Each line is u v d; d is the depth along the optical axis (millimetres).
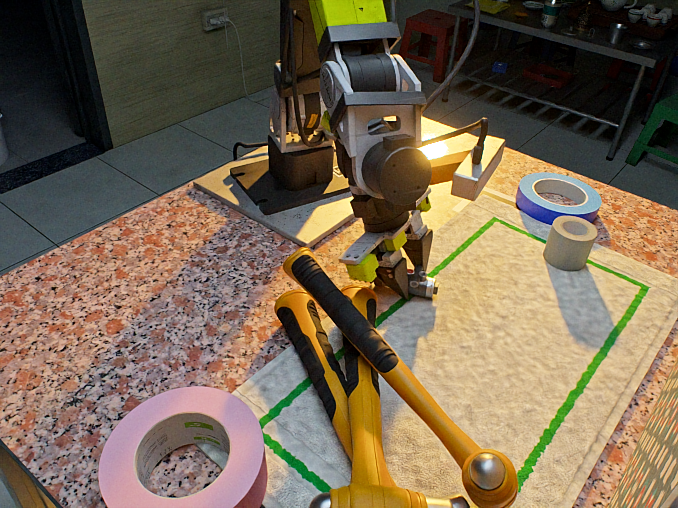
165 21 2319
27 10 3665
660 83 2669
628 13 2414
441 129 1077
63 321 659
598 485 533
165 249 767
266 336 656
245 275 735
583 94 2637
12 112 2584
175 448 537
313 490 512
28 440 541
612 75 2914
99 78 2204
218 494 455
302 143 832
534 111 2857
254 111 2708
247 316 679
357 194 641
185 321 668
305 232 794
